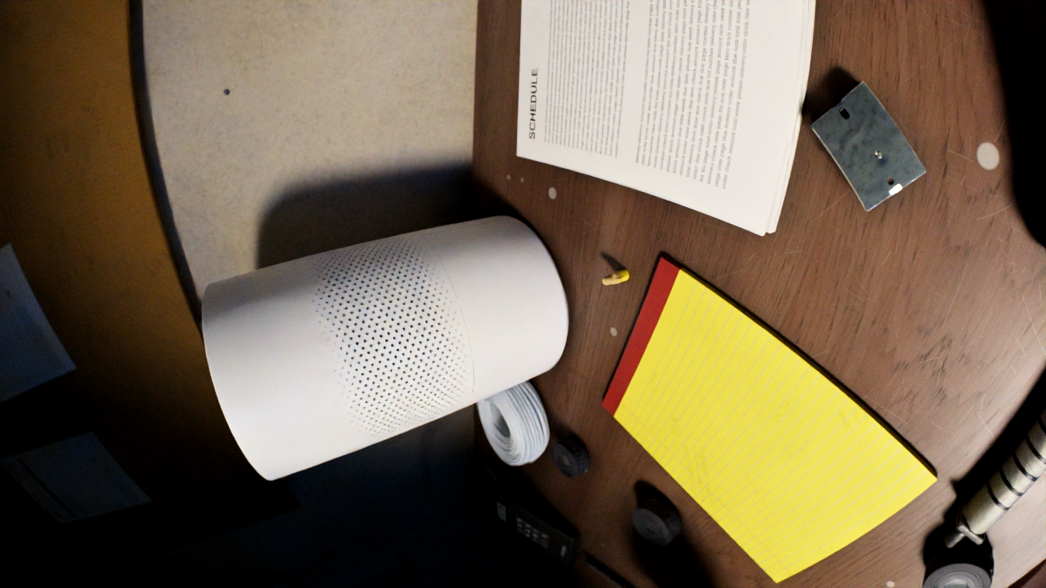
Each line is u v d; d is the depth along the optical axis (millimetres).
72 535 370
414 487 986
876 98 129
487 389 446
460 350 390
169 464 491
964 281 121
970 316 120
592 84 306
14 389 255
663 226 320
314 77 418
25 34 124
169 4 252
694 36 211
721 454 310
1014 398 92
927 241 139
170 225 389
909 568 149
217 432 533
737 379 283
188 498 540
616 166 316
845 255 191
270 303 316
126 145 288
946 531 127
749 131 207
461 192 644
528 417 558
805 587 240
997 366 104
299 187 483
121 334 371
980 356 115
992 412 106
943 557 116
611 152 315
